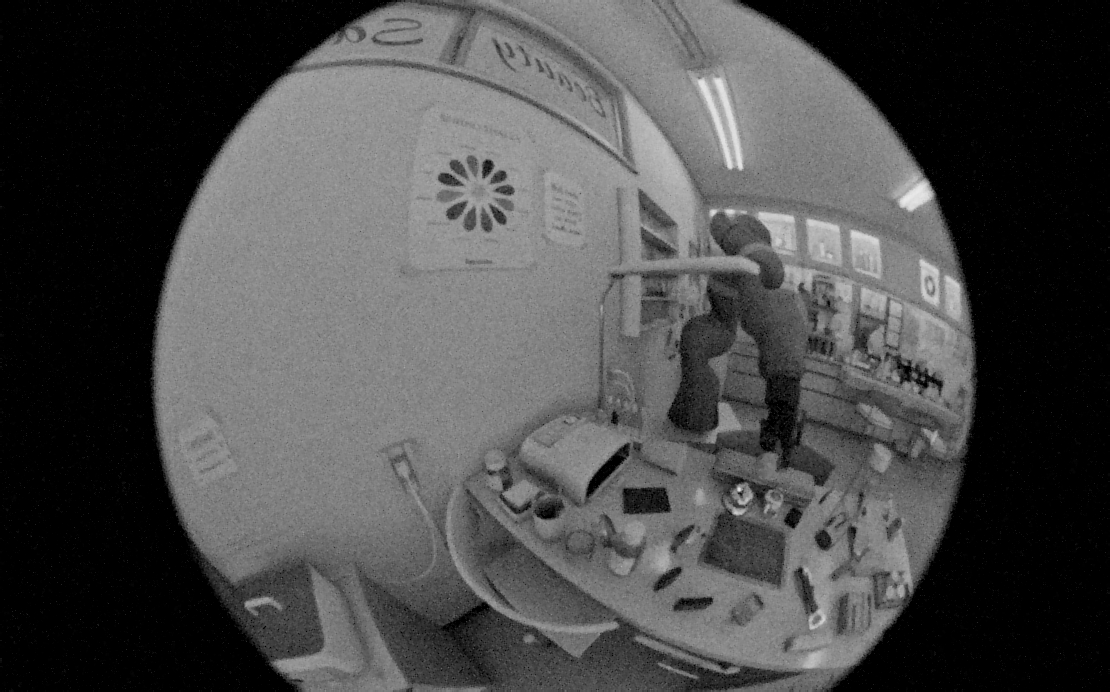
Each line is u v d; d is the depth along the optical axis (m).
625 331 0.905
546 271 0.581
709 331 0.731
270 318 0.157
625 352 1.007
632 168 0.752
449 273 0.397
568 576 0.299
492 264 0.459
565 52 0.316
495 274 0.474
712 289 0.656
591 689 0.300
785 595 0.150
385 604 0.273
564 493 0.471
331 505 0.263
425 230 0.331
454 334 0.438
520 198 0.457
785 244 1.560
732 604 0.186
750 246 0.402
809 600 0.105
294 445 0.211
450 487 0.489
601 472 0.531
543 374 0.656
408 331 0.365
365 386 0.319
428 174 0.289
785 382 0.293
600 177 0.644
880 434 0.907
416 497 0.318
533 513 0.352
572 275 0.657
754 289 0.342
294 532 0.179
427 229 0.334
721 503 0.402
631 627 0.557
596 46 0.308
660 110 0.768
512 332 0.547
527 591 0.456
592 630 0.181
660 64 0.362
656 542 0.347
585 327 0.755
